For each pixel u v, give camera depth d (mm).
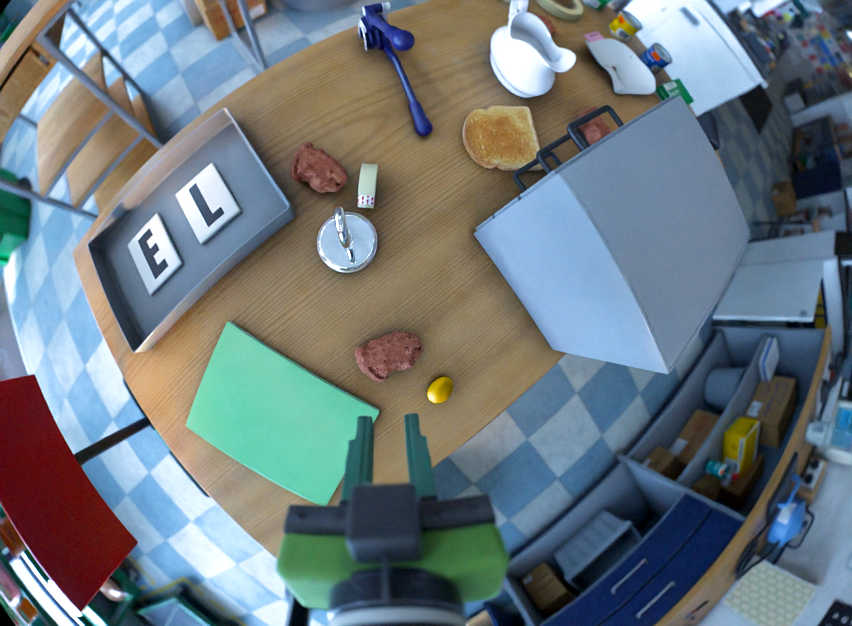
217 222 353
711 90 969
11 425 102
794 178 1971
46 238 796
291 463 375
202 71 992
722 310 1386
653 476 1117
